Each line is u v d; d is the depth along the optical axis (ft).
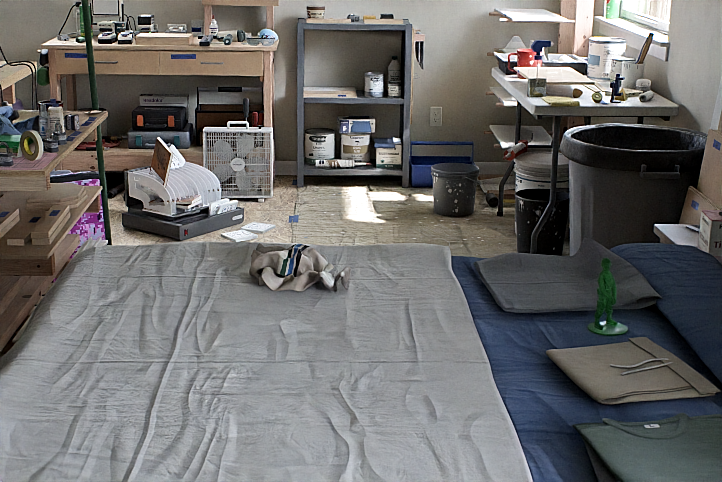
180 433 6.322
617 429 6.303
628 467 5.812
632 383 7.036
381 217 19.699
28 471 5.896
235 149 21.037
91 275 9.003
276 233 18.661
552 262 9.404
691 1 15.795
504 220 19.609
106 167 20.924
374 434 6.330
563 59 19.121
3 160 10.671
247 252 9.558
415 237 18.515
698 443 6.126
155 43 20.440
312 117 22.518
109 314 8.169
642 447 6.071
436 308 8.355
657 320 8.416
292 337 7.778
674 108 15.881
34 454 6.080
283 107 22.450
